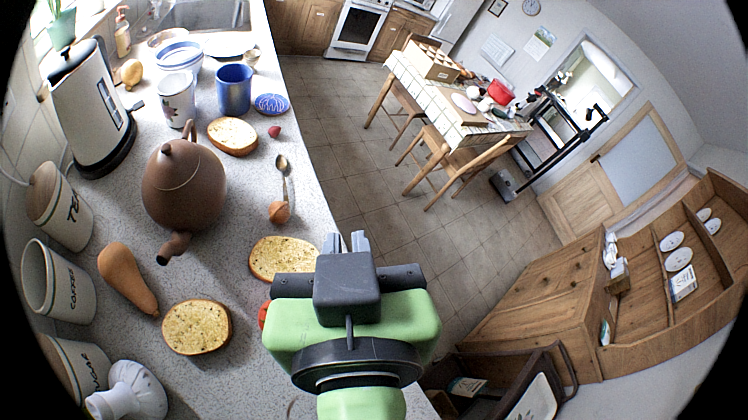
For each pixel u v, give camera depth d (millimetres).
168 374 129
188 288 223
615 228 1753
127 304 149
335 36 2204
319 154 1626
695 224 401
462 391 769
